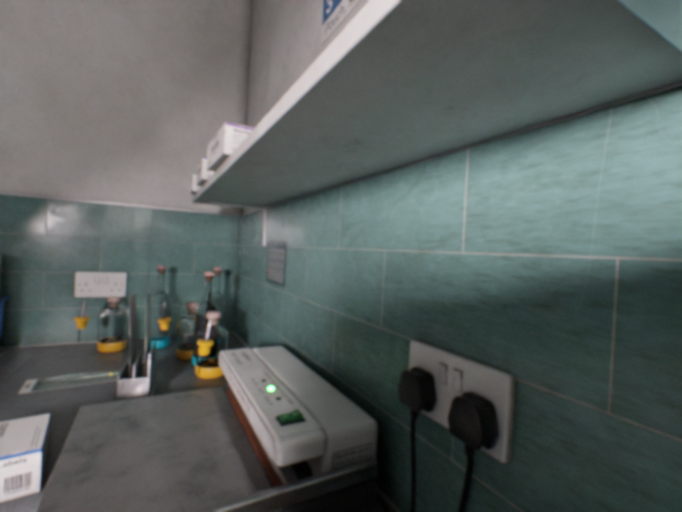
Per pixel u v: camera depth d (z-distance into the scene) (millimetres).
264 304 1065
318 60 257
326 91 276
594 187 280
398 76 247
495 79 245
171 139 1289
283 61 1019
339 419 464
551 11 176
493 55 216
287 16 1003
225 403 663
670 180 239
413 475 417
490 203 366
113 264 1208
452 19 185
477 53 215
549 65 224
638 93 254
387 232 524
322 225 725
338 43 229
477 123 326
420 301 454
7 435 502
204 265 1352
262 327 1074
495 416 337
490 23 187
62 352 1064
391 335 505
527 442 320
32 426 529
